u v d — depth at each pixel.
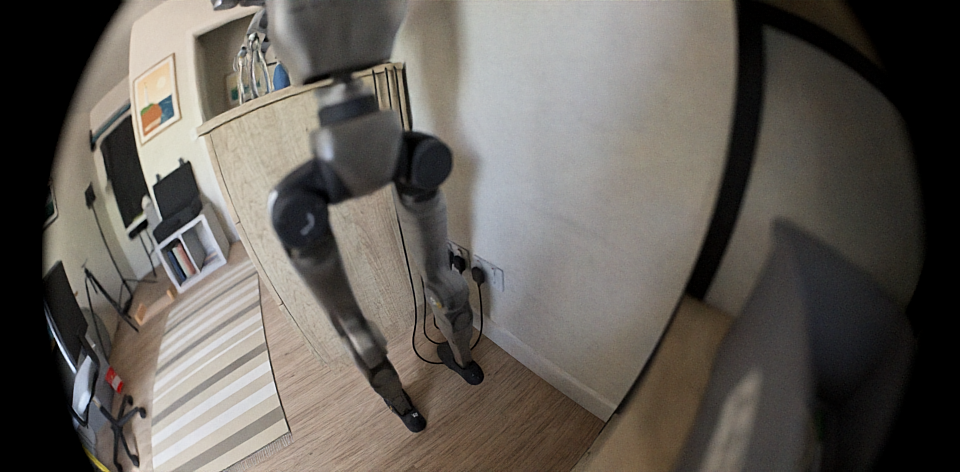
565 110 0.392
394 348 0.946
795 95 0.126
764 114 0.175
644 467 0.176
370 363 0.491
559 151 0.441
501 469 0.590
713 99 0.221
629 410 0.227
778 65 0.126
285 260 0.605
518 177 0.540
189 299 1.208
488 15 0.382
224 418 0.613
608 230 0.440
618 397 0.599
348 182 0.343
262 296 1.221
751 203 0.238
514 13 0.348
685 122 0.266
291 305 0.655
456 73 0.516
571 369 0.699
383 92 0.618
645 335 0.466
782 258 0.123
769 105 0.164
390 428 0.695
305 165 0.328
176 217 1.115
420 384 0.823
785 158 0.175
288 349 0.933
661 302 0.413
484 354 0.908
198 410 0.599
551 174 0.477
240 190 0.458
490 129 0.531
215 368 0.795
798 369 0.060
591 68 0.322
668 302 0.401
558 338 0.682
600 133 0.369
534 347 0.790
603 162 0.390
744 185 0.224
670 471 0.164
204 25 0.769
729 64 0.179
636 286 0.442
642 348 0.484
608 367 0.584
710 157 0.261
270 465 0.528
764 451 0.059
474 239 0.766
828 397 0.116
